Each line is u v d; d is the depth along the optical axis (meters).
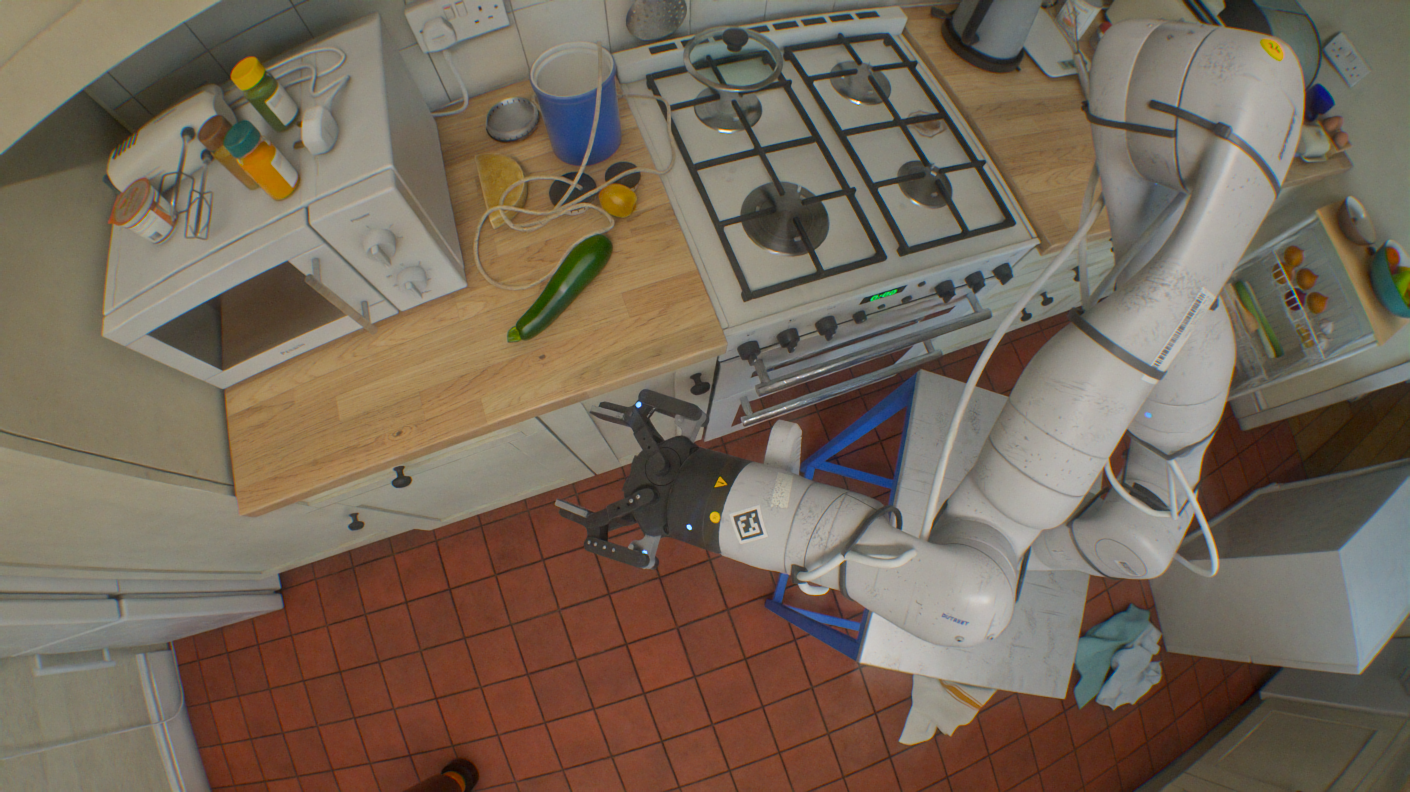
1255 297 1.439
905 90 0.940
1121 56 0.208
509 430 0.914
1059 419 0.265
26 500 0.473
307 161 0.561
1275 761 1.043
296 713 1.473
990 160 0.900
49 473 0.440
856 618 1.569
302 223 0.542
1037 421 0.275
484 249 0.828
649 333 0.796
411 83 0.743
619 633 1.559
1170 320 0.219
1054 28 0.961
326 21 0.640
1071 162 0.887
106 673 1.194
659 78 0.919
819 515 0.370
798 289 0.837
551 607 1.575
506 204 0.816
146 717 1.280
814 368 0.969
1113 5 0.959
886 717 1.499
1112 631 1.496
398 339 0.794
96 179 0.541
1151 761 1.428
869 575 0.346
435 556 1.603
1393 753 0.716
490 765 1.461
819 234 0.856
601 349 0.790
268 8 0.573
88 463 0.475
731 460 0.422
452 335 0.795
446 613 1.564
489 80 0.884
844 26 0.926
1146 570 0.434
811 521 0.370
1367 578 0.832
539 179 0.857
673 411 0.466
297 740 1.452
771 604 1.466
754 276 0.841
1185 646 1.424
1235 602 1.204
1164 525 0.422
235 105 0.584
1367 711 0.911
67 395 0.460
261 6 0.565
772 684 1.526
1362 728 0.881
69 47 0.272
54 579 0.739
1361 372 1.137
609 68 0.737
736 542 0.393
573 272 0.767
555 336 0.794
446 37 0.718
